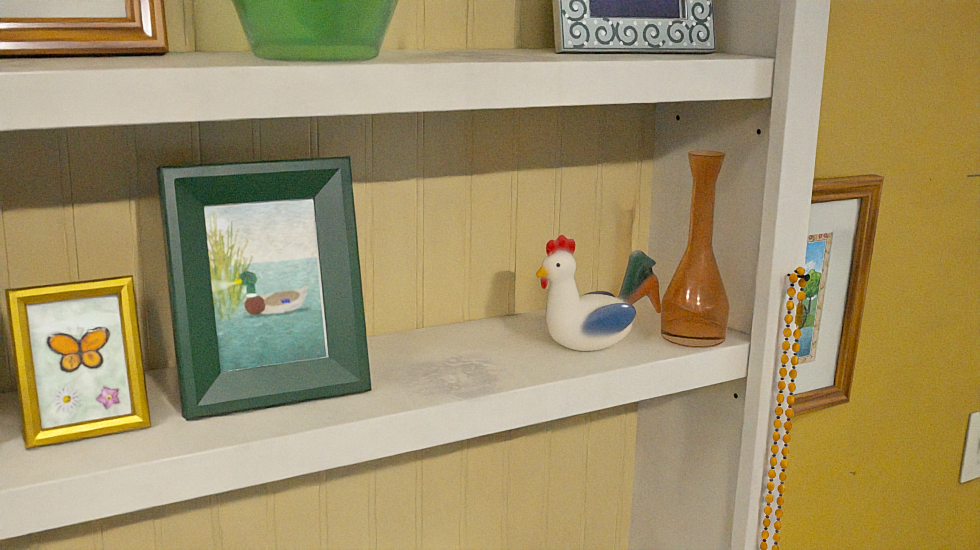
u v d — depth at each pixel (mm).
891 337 1376
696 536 1086
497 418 826
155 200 826
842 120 1228
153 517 889
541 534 1123
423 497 1030
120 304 725
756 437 958
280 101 674
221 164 757
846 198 1230
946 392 1473
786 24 868
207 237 764
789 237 917
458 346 929
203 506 910
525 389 834
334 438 754
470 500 1061
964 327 1458
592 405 874
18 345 690
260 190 774
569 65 782
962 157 1365
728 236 993
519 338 954
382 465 996
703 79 852
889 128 1275
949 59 1304
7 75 587
